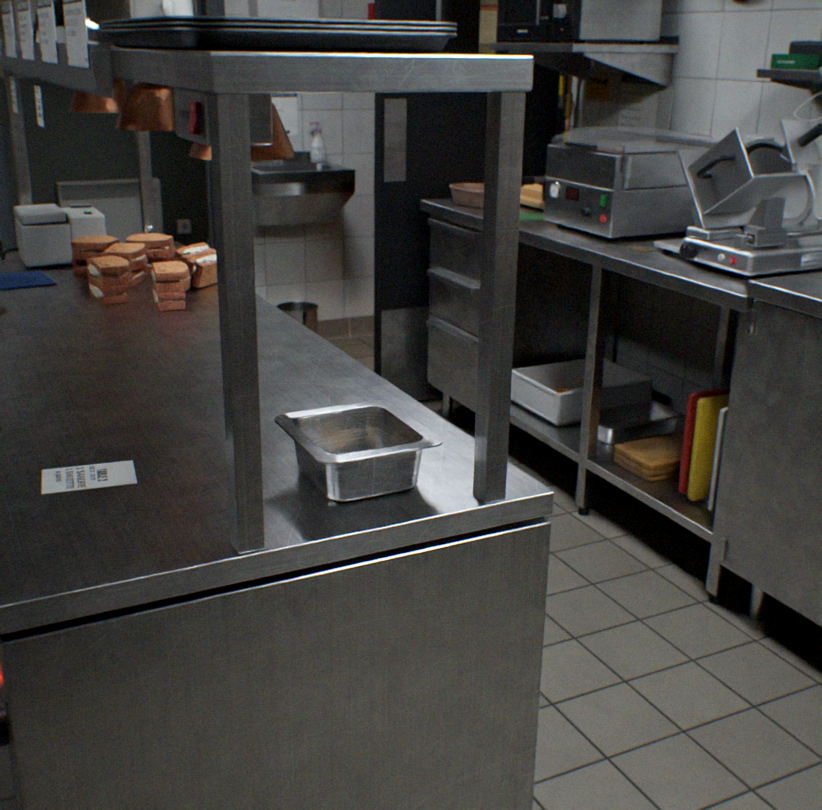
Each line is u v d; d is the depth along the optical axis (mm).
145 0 1579
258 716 1143
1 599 982
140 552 1076
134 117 1764
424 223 3982
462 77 1017
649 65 3418
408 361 4139
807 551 2370
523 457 3712
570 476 3555
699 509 2843
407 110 3806
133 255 2213
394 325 4059
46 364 1694
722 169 2568
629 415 3475
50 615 995
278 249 4895
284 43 1059
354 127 4880
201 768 1129
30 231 2367
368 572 1150
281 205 4498
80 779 1065
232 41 1035
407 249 3983
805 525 2365
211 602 1071
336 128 4841
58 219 2387
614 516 3256
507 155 1073
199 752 1122
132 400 1531
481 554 1217
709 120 3335
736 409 2560
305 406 1517
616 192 2996
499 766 1341
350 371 1682
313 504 1195
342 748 1211
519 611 1272
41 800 1052
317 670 1160
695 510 2837
